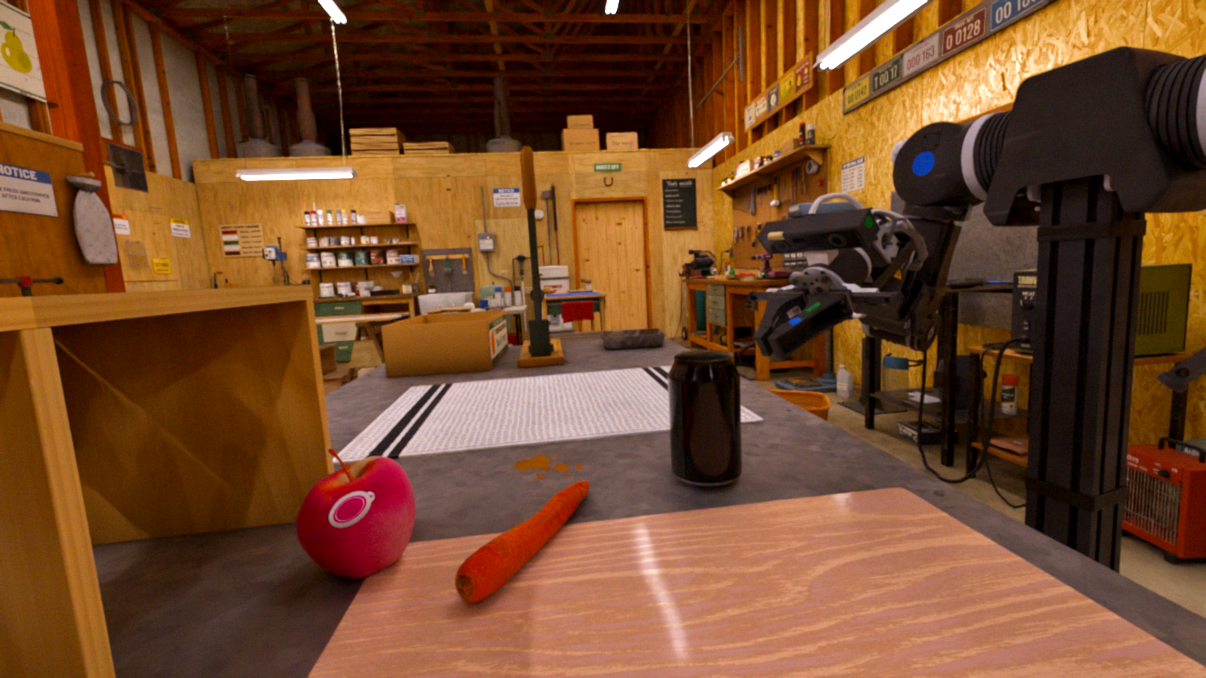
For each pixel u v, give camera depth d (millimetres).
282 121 8773
